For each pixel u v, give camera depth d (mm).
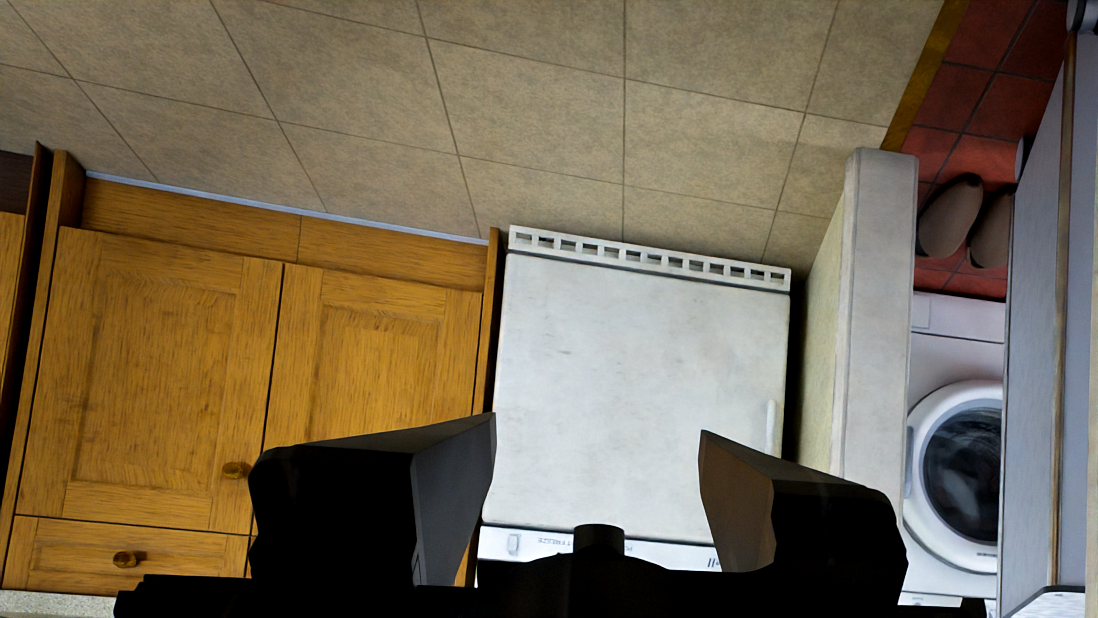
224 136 1894
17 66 1762
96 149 1978
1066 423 1298
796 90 1643
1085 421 1298
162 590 193
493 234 2125
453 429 233
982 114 1678
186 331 1986
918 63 1565
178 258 2001
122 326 1967
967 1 1441
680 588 188
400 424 2038
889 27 1499
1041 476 1384
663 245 2155
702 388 2070
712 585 205
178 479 1951
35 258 1972
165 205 2073
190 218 2078
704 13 1493
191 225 2077
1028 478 1473
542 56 1607
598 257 2071
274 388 2001
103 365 1955
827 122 1717
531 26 1545
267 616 198
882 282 1748
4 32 1683
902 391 1728
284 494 194
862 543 210
